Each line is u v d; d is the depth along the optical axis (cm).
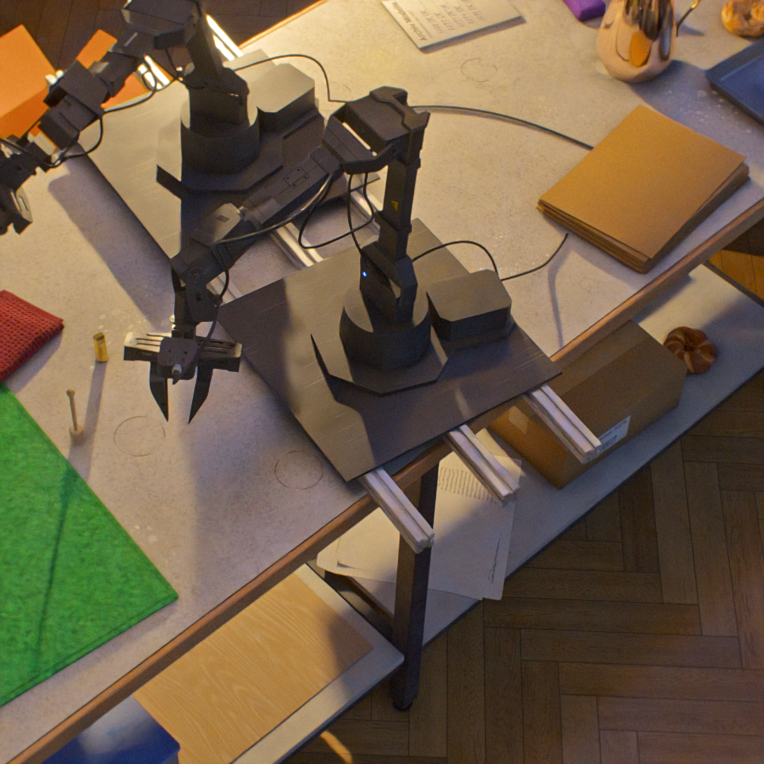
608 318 267.4
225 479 245.4
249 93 273.5
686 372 333.9
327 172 220.3
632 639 331.2
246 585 234.2
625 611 335.2
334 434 246.5
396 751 314.5
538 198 284.0
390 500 240.0
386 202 238.2
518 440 330.1
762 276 394.1
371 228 277.6
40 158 223.9
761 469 358.5
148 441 249.3
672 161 286.3
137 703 276.5
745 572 341.8
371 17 313.1
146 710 276.0
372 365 253.2
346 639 304.8
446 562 316.0
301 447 249.4
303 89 286.0
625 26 294.5
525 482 328.4
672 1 293.8
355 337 250.7
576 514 324.0
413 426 247.8
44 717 220.3
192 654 302.0
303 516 241.6
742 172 286.0
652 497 353.0
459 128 294.5
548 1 317.5
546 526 322.0
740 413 368.0
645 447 334.7
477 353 257.1
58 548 236.4
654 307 358.5
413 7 314.2
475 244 253.9
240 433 250.8
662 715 320.8
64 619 229.2
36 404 253.1
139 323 263.9
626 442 335.4
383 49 307.4
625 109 298.9
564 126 295.6
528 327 265.7
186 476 245.5
